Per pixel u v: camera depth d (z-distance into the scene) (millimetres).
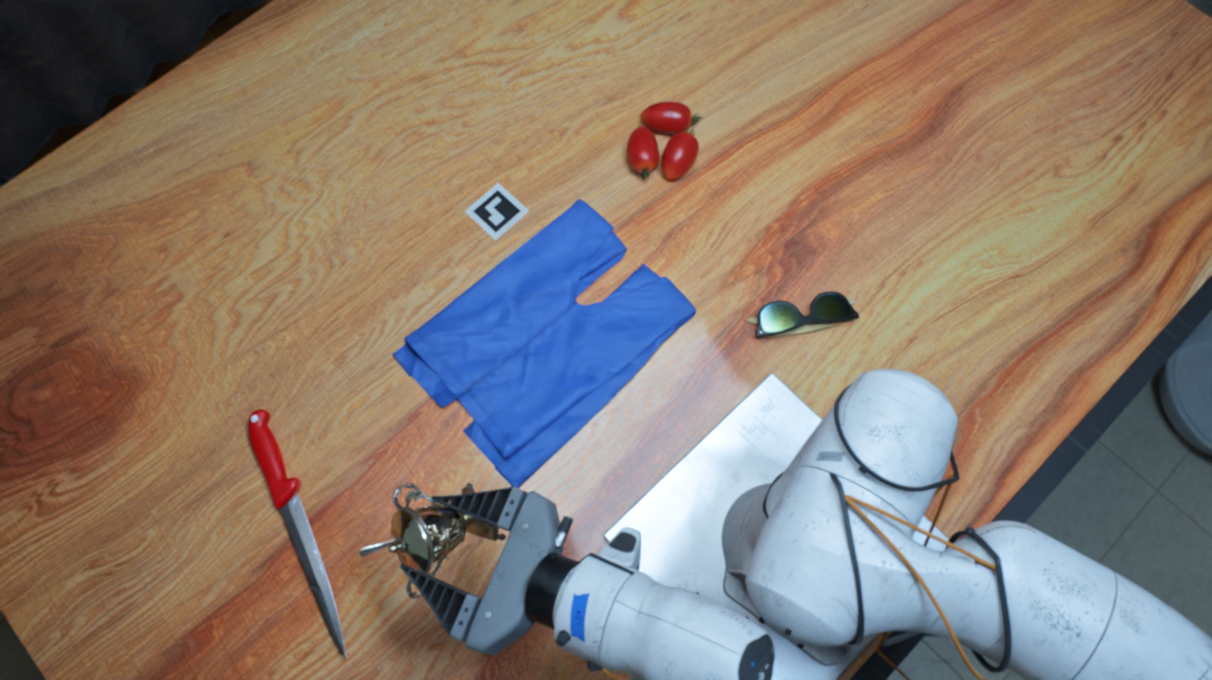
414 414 1114
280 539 1061
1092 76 1281
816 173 1230
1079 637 625
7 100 1175
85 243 1207
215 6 1323
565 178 1233
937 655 1721
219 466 1094
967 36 1309
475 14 1336
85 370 1141
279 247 1200
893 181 1224
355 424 1111
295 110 1279
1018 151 1238
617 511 1068
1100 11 1322
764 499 856
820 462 709
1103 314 1150
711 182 1227
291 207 1222
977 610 647
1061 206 1207
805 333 1146
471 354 1136
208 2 1307
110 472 1093
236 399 1124
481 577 1042
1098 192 1214
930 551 666
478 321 1137
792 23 1322
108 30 1196
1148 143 1240
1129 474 1841
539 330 1148
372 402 1121
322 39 1323
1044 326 1145
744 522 967
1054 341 1138
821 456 712
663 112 1216
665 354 1138
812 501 689
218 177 1241
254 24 1335
